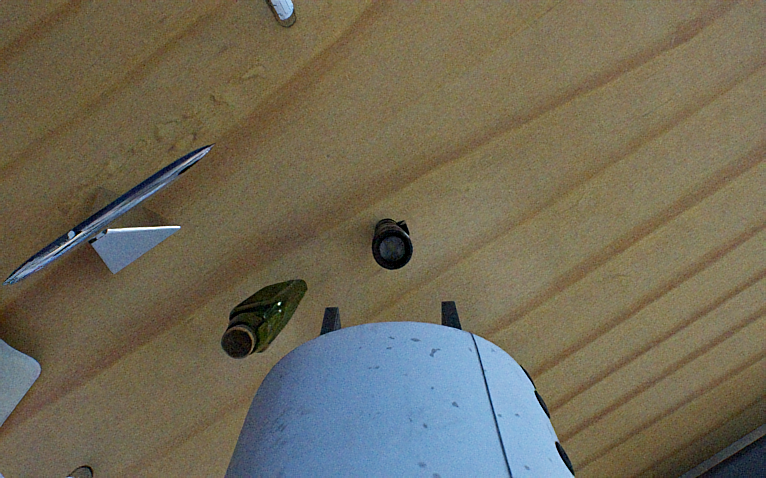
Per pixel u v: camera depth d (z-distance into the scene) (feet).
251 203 0.845
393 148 0.836
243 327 0.596
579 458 0.892
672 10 0.812
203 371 0.876
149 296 0.862
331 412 0.254
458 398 0.259
